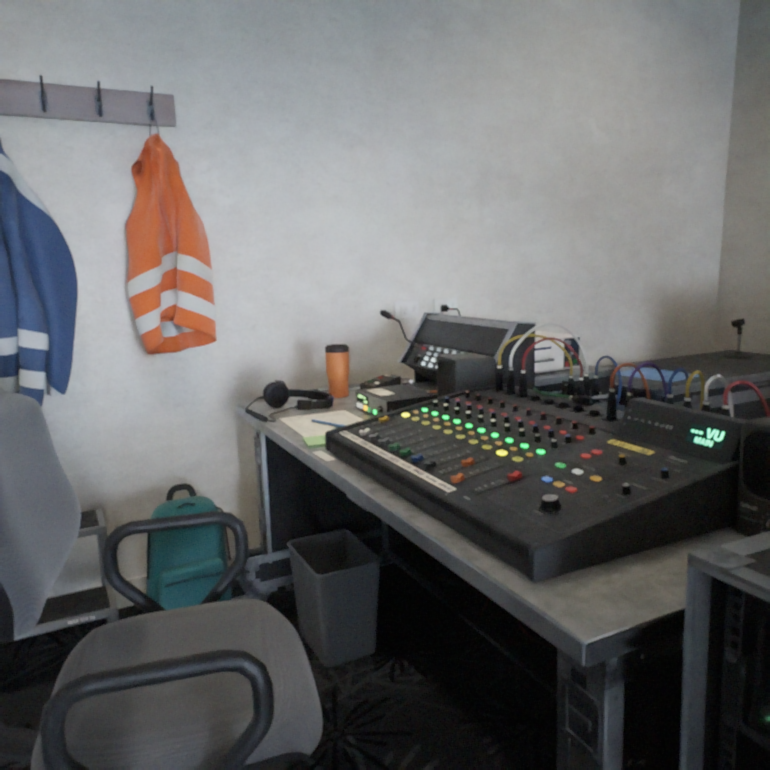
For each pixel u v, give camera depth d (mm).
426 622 2268
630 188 3227
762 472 1051
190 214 2239
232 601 1418
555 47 2917
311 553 2231
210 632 1296
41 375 2059
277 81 2413
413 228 2742
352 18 2501
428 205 2757
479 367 1816
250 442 2568
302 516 2281
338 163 2559
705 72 3326
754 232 3398
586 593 916
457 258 2857
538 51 2882
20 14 2050
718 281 3597
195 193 2344
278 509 2238
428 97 2685
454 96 2736
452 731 1750
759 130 3326
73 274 2206
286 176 2477
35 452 1158
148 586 2233
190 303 2240
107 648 1258
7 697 1959
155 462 2420
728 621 752
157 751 1002
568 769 934
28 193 2101
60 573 2334
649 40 3141
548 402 1597
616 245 3243
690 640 762
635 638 838
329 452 1624
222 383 2485
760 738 732
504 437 1407
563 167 3033
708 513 1085
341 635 2024
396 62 2603
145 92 2212
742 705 749
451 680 1957
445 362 1849
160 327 2236
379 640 2170
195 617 1351
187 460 2470
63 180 2161
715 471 1085
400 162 2673
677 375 2842
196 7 2260
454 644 2136
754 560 731
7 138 2079
